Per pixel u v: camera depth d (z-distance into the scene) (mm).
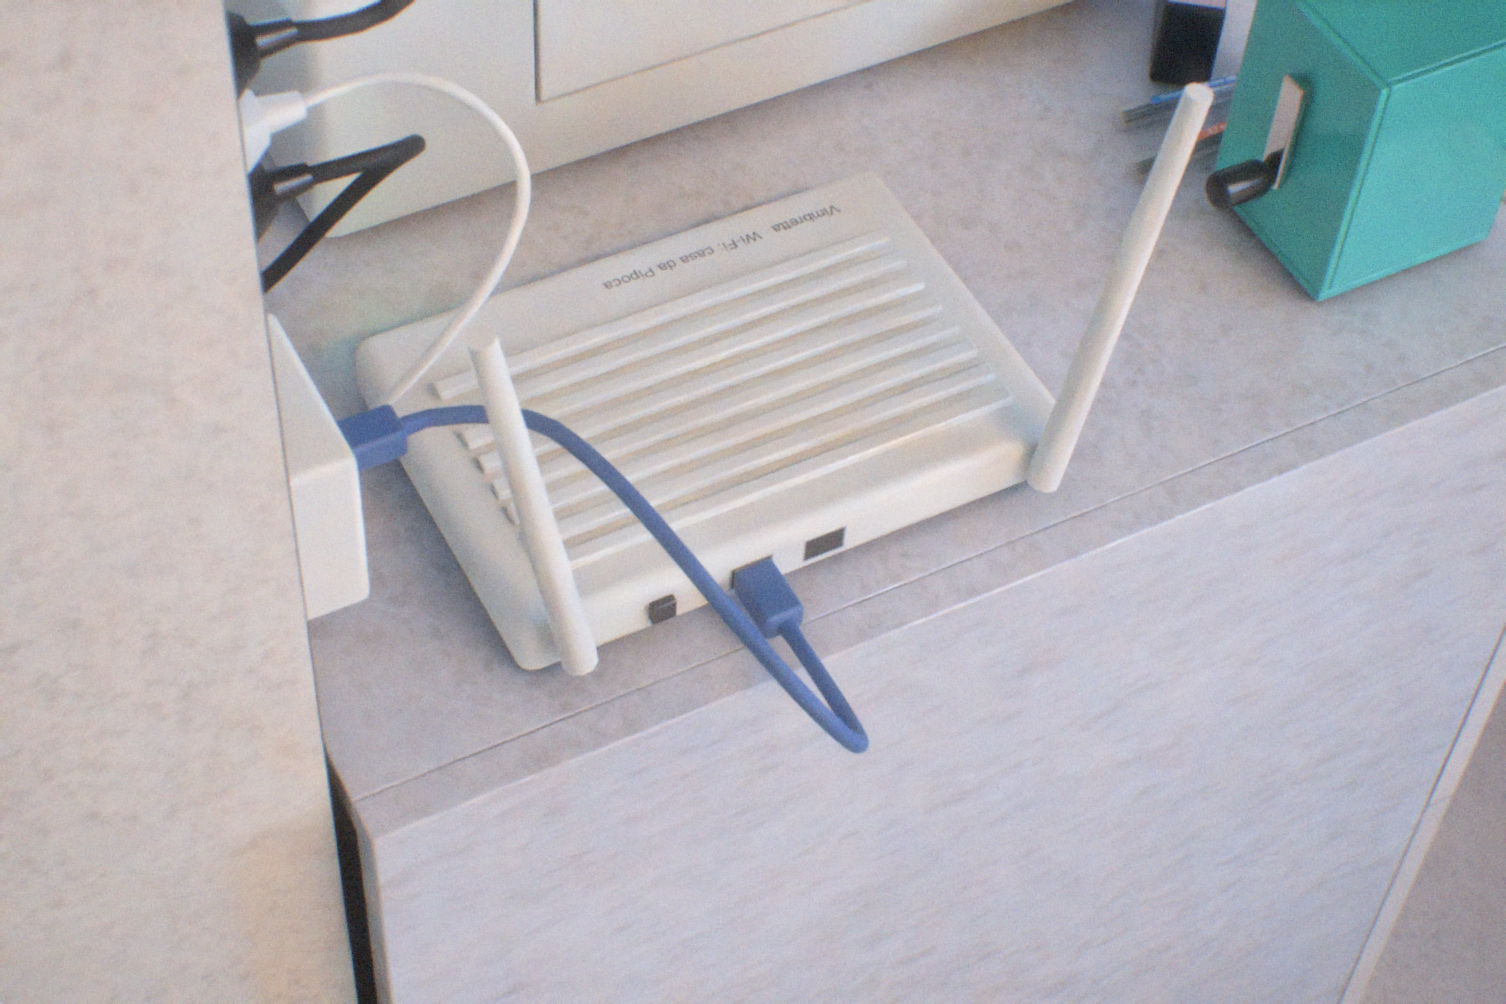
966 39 982
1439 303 906
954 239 915
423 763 769
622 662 795
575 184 925
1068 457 820
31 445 602
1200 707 948
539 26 869
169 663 682
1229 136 912
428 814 758
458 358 835
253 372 619
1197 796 1003
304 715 727
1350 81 838
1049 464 820
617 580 782
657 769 798
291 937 806
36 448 603
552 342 837
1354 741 1037
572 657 770
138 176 559
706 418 819
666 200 922
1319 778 1047
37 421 597
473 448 812
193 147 561
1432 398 877
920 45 965
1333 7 851
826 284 858
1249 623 919
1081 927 1041
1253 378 880
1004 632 840
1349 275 896
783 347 840
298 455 685
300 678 714
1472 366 887
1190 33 951
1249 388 877
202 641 682
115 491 626
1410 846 1152
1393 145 851
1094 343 785
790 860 882
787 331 845
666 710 785
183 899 763
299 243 834
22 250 559
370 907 796
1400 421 870
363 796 762
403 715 780
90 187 555
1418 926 1769
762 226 879
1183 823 1015
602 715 783
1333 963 1211
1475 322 900
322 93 741
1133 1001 1126
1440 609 986
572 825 798
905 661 823
